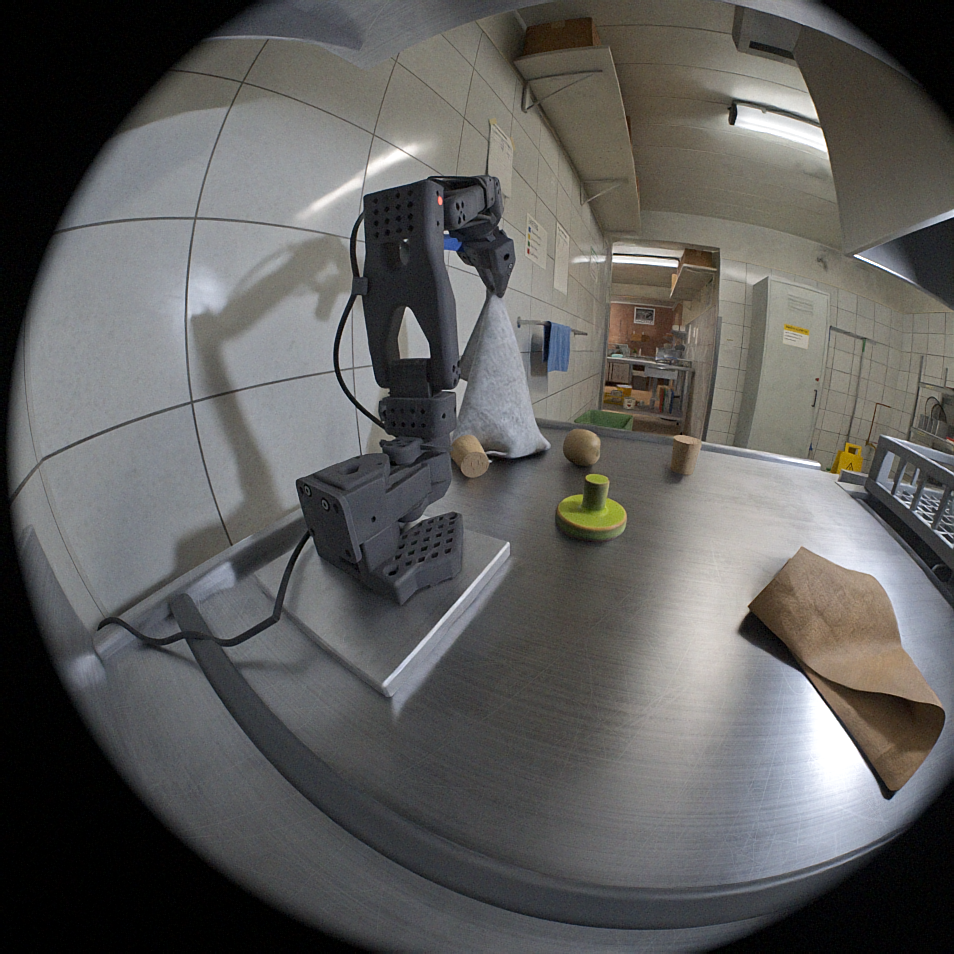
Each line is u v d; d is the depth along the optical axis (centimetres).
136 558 12.9
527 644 15.8
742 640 14.8
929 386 110.1
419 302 17.6
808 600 14.0
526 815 6.7
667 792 7.2
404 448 19.5
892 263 27.3
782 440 211.9
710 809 5.8
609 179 132.1
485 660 14.5
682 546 25.0
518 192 77.8
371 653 12.5
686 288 344.1
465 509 29.8
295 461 34.8
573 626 17.1
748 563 22.1
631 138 112.3
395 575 16.1
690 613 17.7
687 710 11.1
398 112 30.4
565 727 10.9
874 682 7.5
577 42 42.5
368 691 11.4
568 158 113.6
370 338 19.2
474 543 22.6
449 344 19.4
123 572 10.9
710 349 278.8
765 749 7.8
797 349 187.5
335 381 39.5
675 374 375.4
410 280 16.9
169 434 17.5
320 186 26.2
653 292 559.6
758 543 24.7
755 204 160.2
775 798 5.1
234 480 26.1
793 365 192.5
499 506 30.8
